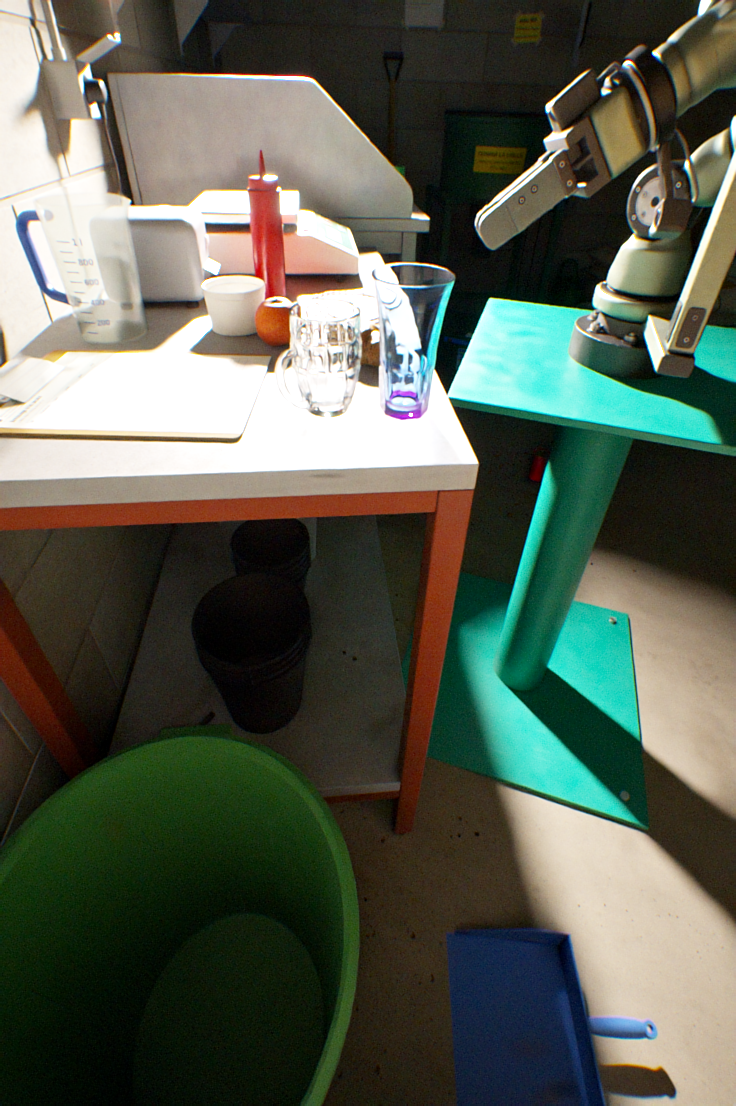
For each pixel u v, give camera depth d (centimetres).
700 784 115.3
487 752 118.8
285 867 78.5
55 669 81.4
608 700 129.7
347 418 58.3
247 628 102.0
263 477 50.2
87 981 69.1
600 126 38.7
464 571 166.3
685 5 275.6
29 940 58.4
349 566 134.1
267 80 110.1
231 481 50.2
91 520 51.7
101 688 97.8
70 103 87.9
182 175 118.7
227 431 54.7
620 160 39.6
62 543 85.4
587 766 116.6
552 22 275.0
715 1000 87.2
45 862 59.4
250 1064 79.8
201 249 83.8
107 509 51.1
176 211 82.1
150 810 69.9
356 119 292.1
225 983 87.1
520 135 247.4
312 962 89.5
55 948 62.7
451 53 278.7
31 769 74.0
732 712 129.3
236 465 50.5
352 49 273.8
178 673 108.1
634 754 119.0
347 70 278.8
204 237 87.4
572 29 277.5
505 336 92.2
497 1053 81.6
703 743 122.8
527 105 295.7
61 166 90.0
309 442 54.1
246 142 116.2
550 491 99.2
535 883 99.9
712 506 196.5
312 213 113.2
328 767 93.7
